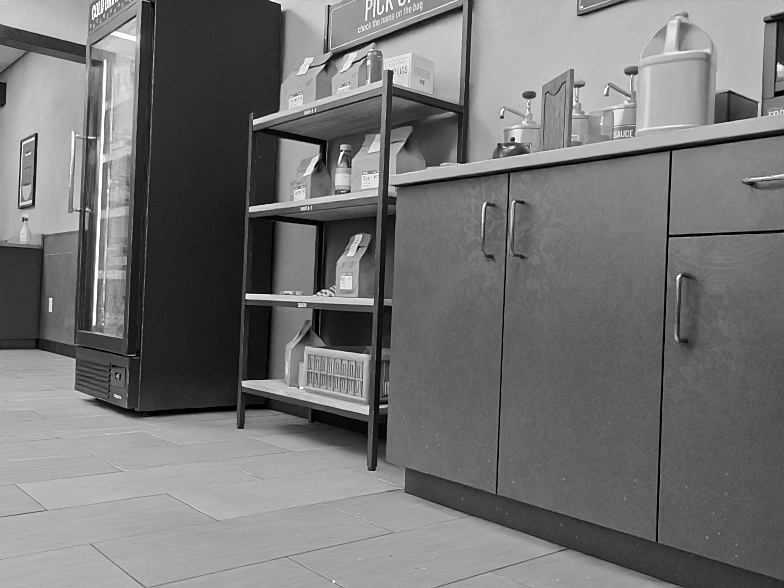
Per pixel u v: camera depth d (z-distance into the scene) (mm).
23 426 2999
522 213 1806
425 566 1593
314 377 2793
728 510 1404
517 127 2290
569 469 1676
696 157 1477
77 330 3734
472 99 2718
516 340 1805
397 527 1858
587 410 1646
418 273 2081
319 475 2365
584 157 1653
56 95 6545
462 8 2775
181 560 1572
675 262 1502
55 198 6467
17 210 7379
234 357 3566
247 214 3132
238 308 3574
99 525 1787
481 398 1885
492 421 1854
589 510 1633
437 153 2848
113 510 1912
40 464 2371
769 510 1349
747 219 1397
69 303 6082
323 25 3463
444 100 2665
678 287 1454
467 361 1926
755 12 1956
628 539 1636
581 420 1657
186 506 1973
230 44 3522
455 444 1948
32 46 5033
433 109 2750
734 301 1410
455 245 1975
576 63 2376
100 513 1882
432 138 2872
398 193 2160
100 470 2323
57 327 6294
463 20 2707
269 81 3659
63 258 6242
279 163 3713
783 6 1904
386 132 2463
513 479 1797
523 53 2544
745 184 1403
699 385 1455
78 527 1766
